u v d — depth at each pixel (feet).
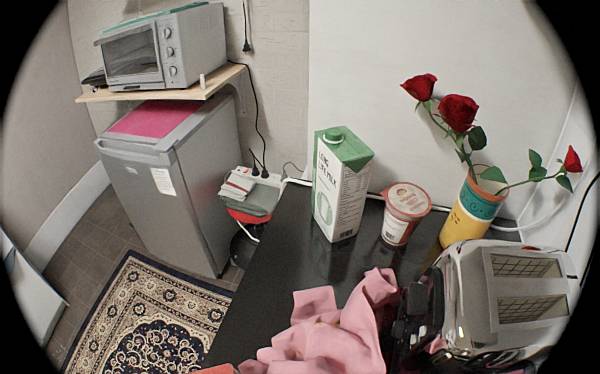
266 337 1.217
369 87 1.508
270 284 1.452
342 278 1.476
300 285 1.448
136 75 2.910
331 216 1.530
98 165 6.064
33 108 3.505
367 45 1.344
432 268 0.886
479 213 1.264
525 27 0.881
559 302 0.623
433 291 0.808
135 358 3.266
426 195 1.501
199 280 4.595
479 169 1.378
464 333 0.618
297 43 3.310
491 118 1.344
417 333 0.829
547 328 0.524
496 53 1.082
